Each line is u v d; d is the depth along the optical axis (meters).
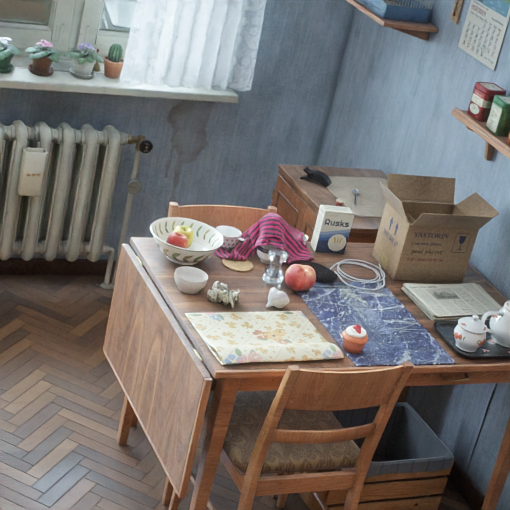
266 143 5.433
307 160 5.549
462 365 3.735
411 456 4.455
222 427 3.579
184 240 3.924
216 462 3.632
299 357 3.542
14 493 3.965
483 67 4.427
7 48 4.747
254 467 3.504
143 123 5.176
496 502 4.162
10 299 5.076
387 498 4.217
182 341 3.567
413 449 4.445
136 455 4.293
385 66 5.044
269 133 5.415
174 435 3.608
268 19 5.159
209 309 3.721
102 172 5.033
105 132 5.002
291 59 5.285
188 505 4.102
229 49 4.885
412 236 4.119
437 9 4.701
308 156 5.541
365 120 5.185
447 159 4.630
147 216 5.389
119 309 4.065
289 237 4.120
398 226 4.158
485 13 4.410
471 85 4.494
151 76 4.823
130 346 3.963
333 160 5.431
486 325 4.005
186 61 4.852
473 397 4.452
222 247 4.084
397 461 4.156
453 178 4.334
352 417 4.426
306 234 4.626
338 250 4.264
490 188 4.381
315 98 5.416
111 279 5.415
